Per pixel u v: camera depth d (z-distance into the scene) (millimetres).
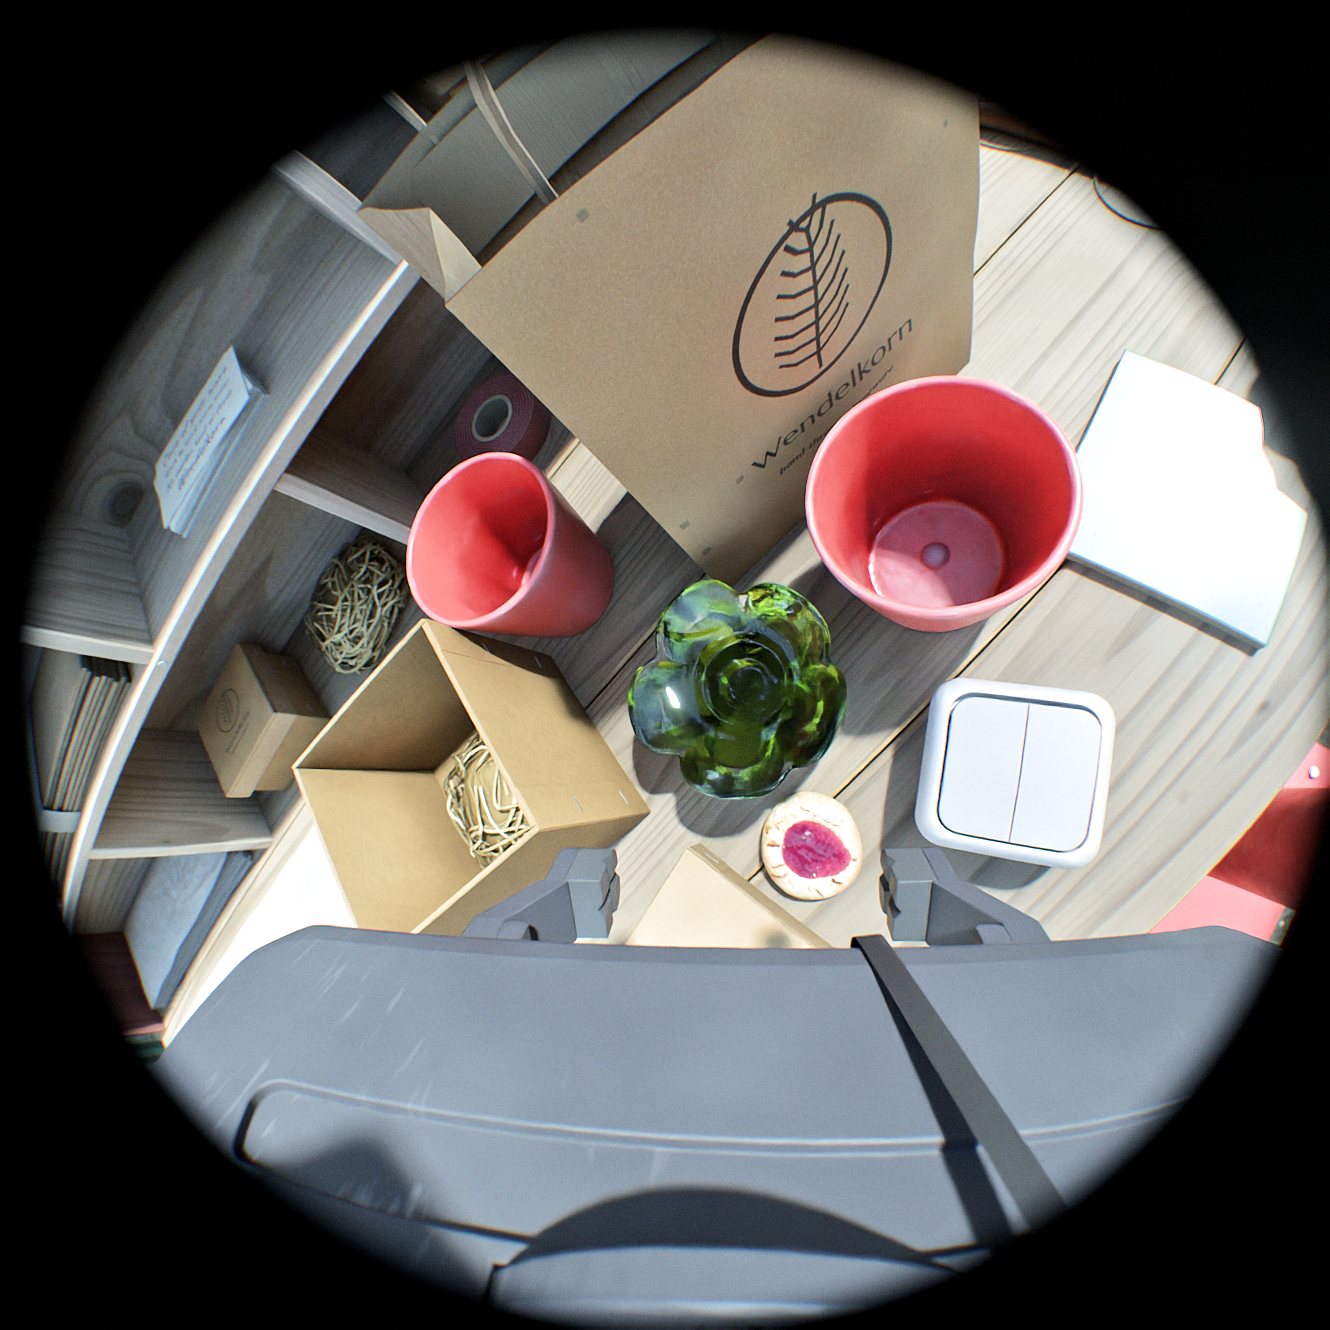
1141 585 261
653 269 159
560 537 306
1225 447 248
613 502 403
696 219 151
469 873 387
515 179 201
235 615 481
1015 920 112
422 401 467
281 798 510
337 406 422
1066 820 224
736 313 187
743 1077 76
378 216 175
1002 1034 78
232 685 471
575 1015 89
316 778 338
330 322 283
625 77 188
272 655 503
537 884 138
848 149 159
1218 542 247
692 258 161
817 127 148
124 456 335
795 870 305
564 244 139
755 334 199
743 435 242
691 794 349
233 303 322
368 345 281
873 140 160
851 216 181
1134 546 263
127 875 574
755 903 303
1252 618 237
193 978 553
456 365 464
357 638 460
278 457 289
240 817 496
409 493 455
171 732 504
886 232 194
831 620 329
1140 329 279
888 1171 63
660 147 128
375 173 301
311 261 310
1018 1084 70
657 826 354
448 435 484
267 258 317
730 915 306
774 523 327
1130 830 255
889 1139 65
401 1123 73
